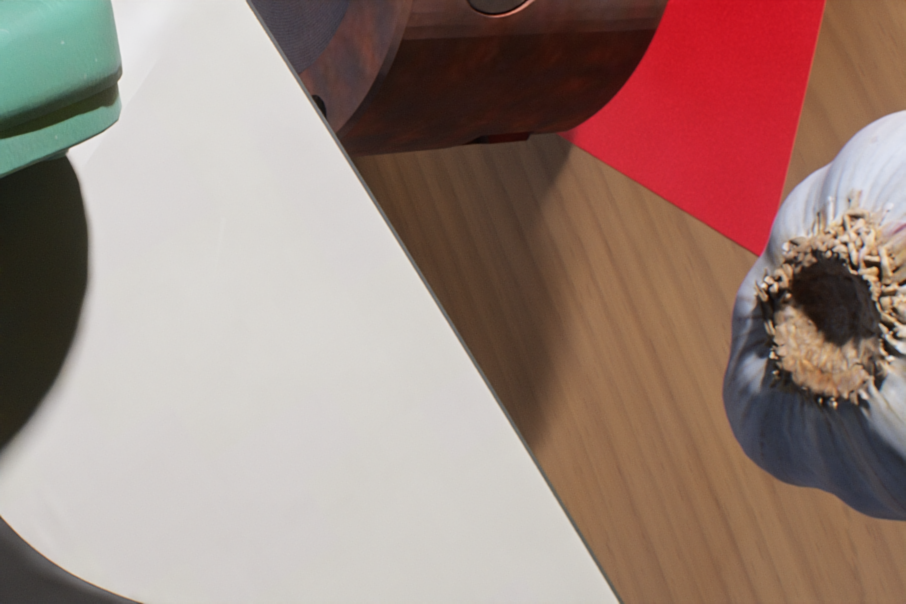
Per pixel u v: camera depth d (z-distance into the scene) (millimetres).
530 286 391
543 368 389
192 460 152
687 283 346
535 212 387
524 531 157
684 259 347
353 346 157
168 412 152
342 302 157
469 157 407
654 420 358
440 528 155
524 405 396
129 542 150
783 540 327
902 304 208
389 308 158
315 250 157
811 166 314
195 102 157
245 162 157
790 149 318
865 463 216
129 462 151
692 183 343
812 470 229
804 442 226
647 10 308
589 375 375
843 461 221
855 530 311
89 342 152
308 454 154
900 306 207
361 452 155
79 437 150
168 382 153
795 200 233
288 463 154
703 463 346
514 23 296
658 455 358
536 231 387
